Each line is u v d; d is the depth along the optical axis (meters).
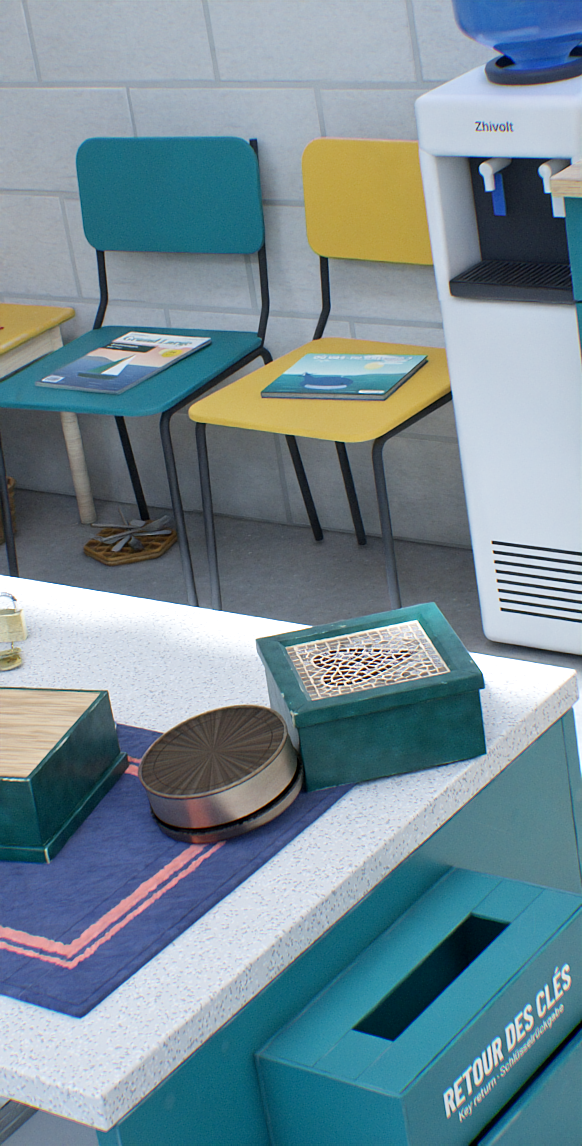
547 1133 1.875
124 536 4.975
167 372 4.525
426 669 2.015
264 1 4.473
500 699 2.098
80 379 4.544
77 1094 1.673
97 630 2.365
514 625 4.231
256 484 4.964
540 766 2.095
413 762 1.998
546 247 4.014
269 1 4.466
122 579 4.835
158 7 4.626
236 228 4.611
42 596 2.462
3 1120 2.139
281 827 1.948
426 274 4.501
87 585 4.835
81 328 5.084
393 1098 1.726
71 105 4.853
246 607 4.617
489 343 4.024
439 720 1.990
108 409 4.395
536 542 4.130
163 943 1.817
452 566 4.638
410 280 4.528
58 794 1.974
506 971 1.845
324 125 4.505
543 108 3.787
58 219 4.999
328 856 1.903
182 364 4.553
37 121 4.925
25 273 5.117
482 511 4.173
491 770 2.030
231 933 1.823
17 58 4.889
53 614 2.417
